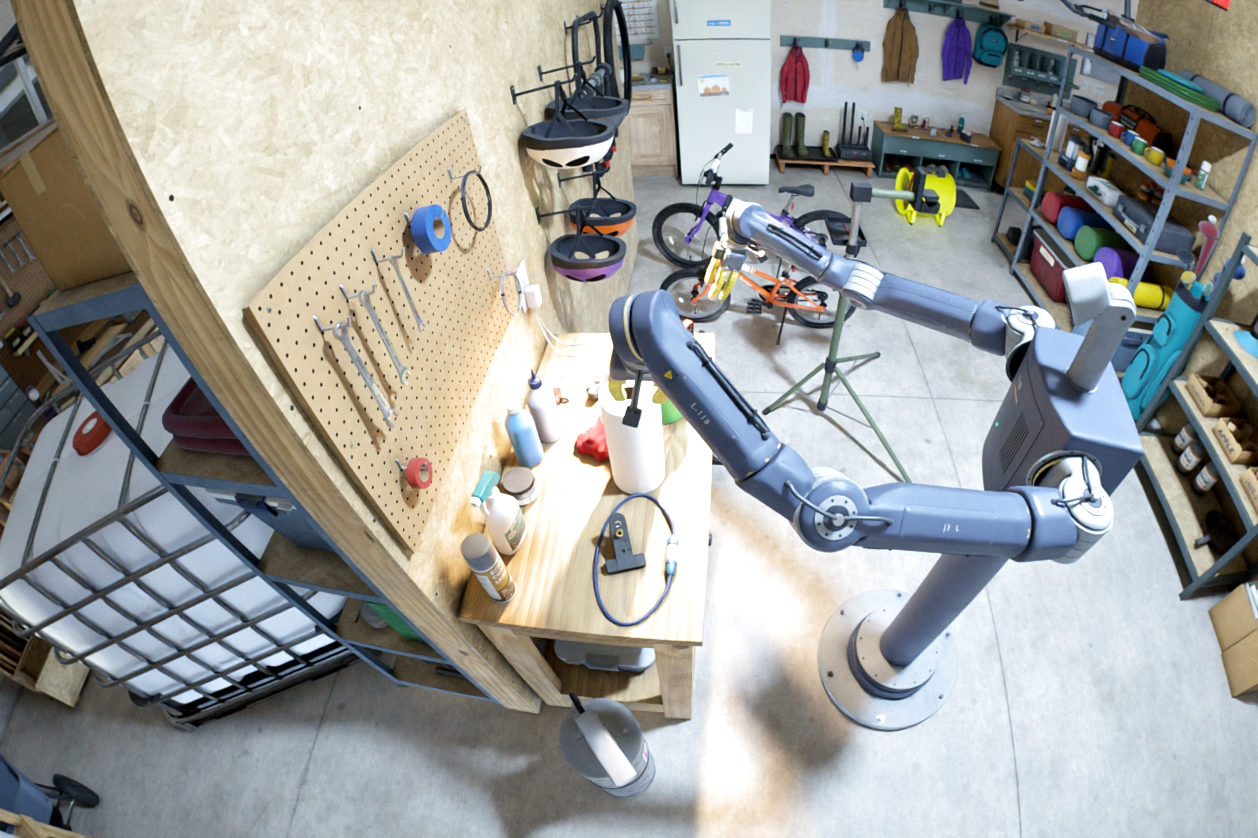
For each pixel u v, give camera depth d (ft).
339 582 3.811
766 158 13.731
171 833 4.523
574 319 7.040
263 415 2.133
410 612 3.699
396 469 2.933
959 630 5.791
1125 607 5.391
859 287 4.065
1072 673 5.042
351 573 3.860
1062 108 7.521
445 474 3.533
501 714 5.834
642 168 15.394
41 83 0.935
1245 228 4.599
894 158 14.684
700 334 5.645
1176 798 3.491
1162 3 4.819
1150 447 6.491
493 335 4.265
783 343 9.727
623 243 5.639
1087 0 9.359
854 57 12.829
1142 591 5.460
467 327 3.788
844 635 5.888
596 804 5.049
